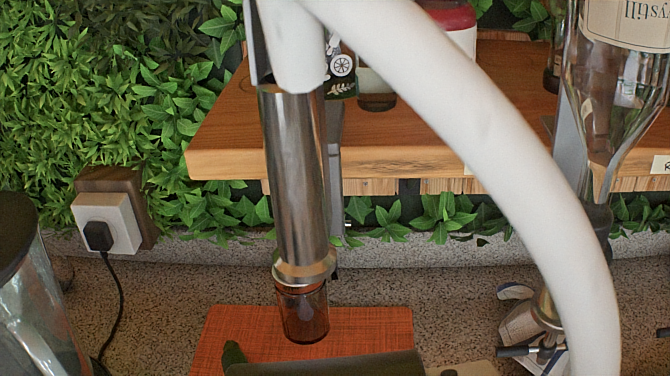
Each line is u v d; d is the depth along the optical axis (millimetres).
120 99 631
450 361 635
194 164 404
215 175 408
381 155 386
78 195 679
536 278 746
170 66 623
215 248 805
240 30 577
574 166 365
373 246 775
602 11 227
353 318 713
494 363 622
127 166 692
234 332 701
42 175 757
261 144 398
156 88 657
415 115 424
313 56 61
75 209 660
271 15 54
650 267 726
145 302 758
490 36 593
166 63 614
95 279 804
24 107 681
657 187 680
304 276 345
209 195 726
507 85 470
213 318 725
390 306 729
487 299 722
